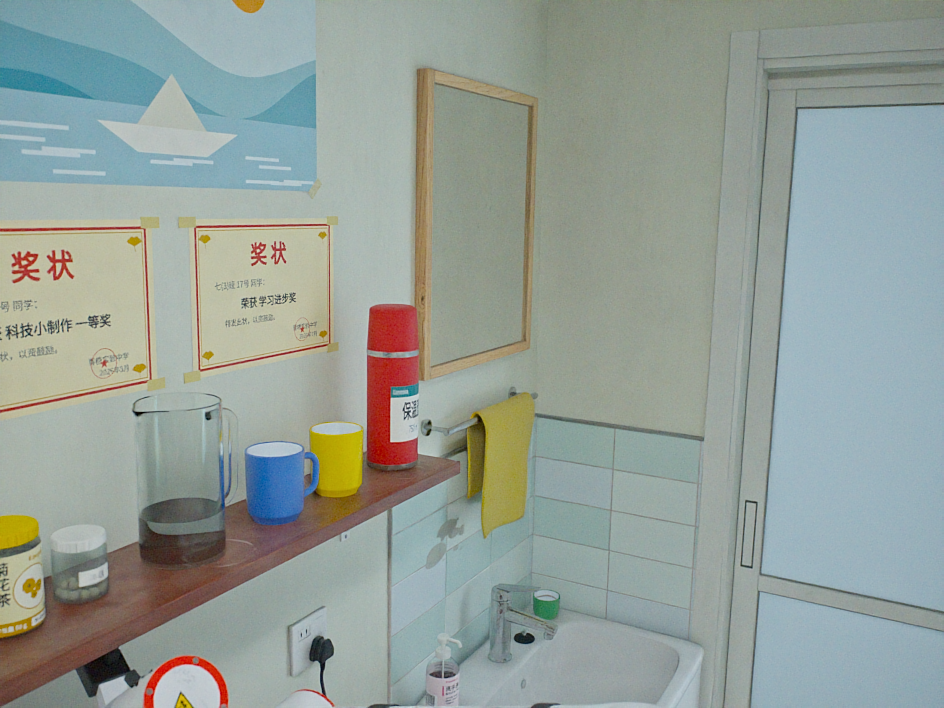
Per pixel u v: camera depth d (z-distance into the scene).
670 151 1.919
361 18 1.415
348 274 1.451
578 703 2.000
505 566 2.081
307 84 1.316
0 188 0.917
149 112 1.071
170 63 1.091
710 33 1.846
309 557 1.434
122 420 1.082
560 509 2.156
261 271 1.269
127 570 1.029
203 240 1.167
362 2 1.413
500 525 1.873
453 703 1.690
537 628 1.854
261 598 1.341
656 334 1.989
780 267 1.907
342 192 1.416
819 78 1.813
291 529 1.168
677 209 1.928
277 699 1.398
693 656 1.945
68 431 1.017
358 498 1.295
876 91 1.774
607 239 2.014
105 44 1.008
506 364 1.999
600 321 2.049
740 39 1.808
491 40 1.792
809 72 1.820
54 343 0.989
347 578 1.534
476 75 1.753
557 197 2.059
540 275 2.106
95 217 1.020
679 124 1.902
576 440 2.111
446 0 1.630
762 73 1.808
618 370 2.044
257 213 1.252
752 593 2.033
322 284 1.393
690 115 1.888
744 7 1.807
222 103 1.172
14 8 0.910
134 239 1.070
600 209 2.013
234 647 1.299
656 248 1.963
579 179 2.027
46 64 0.947
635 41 1.923
